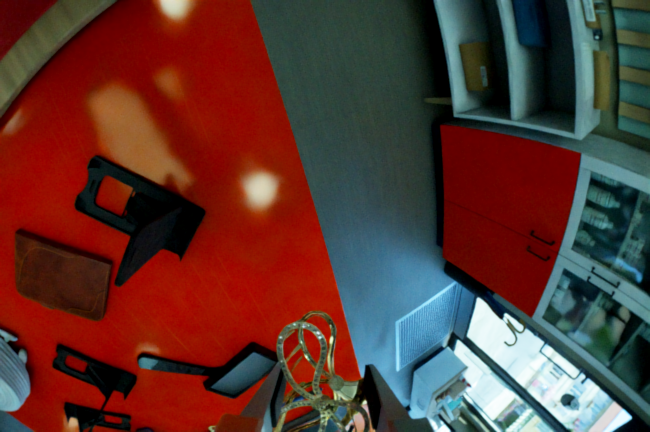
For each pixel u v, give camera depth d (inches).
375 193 55.90
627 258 23.63
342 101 44.62
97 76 5.96
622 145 20.76
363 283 66.38
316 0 34.60
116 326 9.72
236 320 11.96
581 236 28.62
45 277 7.20
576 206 26.59
